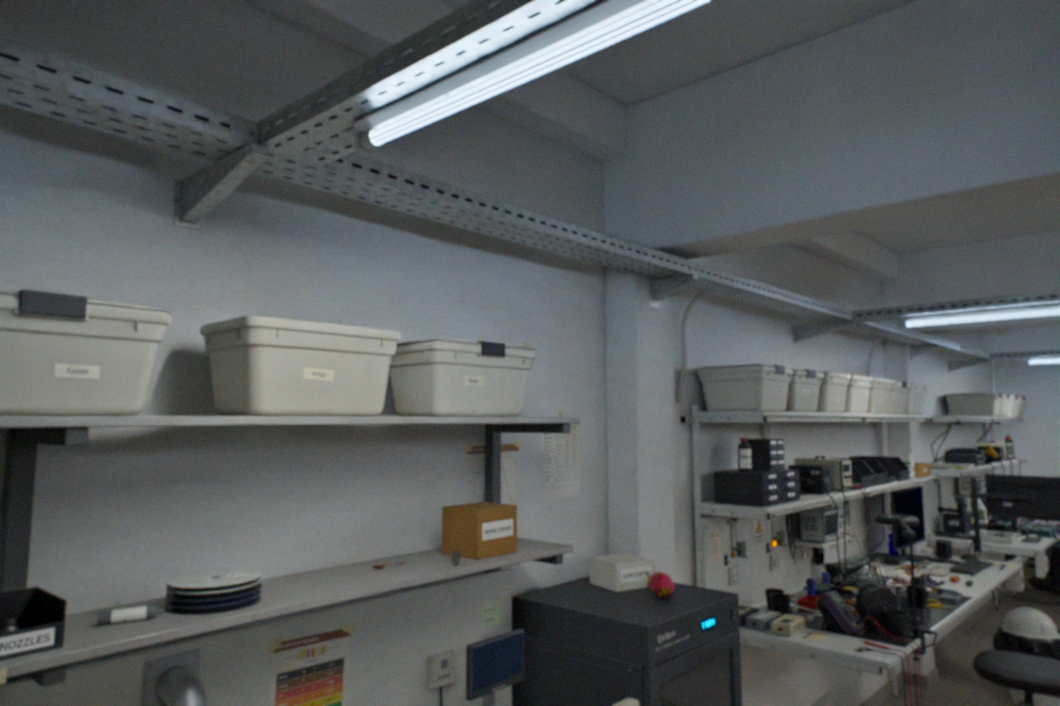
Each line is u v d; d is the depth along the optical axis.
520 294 2.537
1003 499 5.417
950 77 2.122
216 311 1.738
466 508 1.986
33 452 1.405
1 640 1.164
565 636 2.208
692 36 2.382
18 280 1.456
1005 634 4.957
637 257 2.511
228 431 1.742
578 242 2.282
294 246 1.901
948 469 5.628
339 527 1.948
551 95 2.540
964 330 5.288
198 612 1.421
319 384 1.560
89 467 1.525
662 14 0.920
